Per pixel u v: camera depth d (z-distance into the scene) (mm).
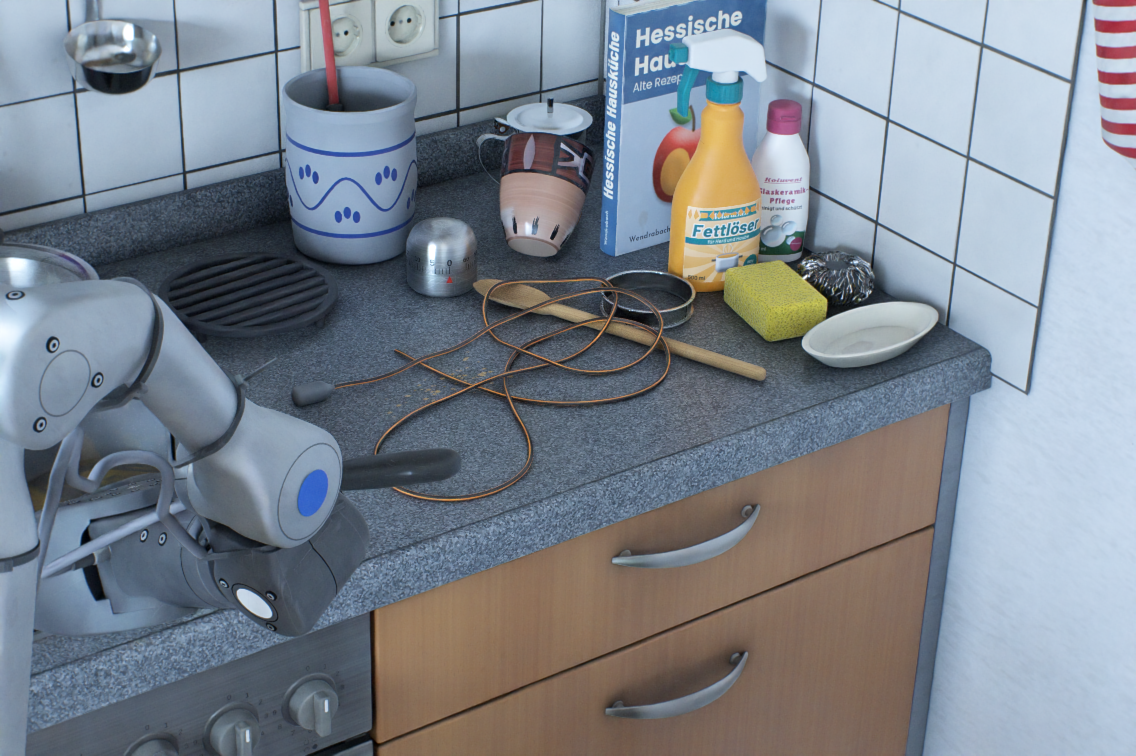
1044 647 1961
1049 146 1789
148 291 1017
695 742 1922
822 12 1981
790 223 2034
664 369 1855
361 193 1982
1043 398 1879
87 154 1983
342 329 1913
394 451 1730
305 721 1611
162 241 2042
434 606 1664
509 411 1792
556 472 1709
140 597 1291
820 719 2018
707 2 1997
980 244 1887
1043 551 1929
